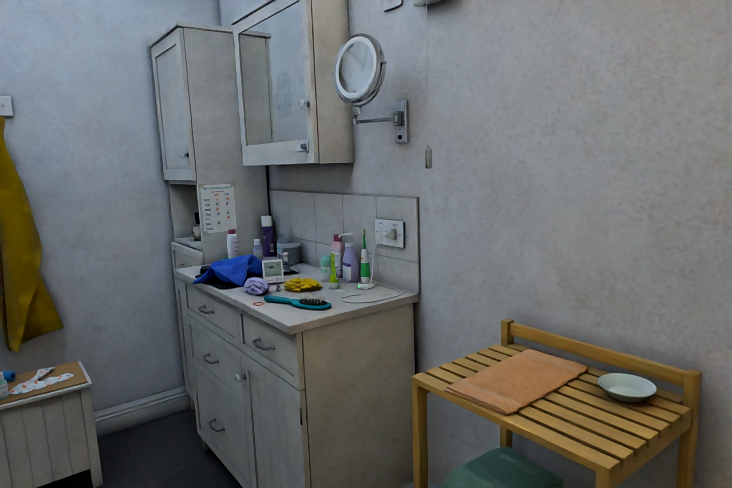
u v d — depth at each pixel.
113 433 2.481
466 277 1.454
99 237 2.368
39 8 2.134
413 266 1.620
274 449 1.618
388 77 1.612
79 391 1.990
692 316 0.989
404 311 1.608
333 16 1.700
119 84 2.347
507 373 1.095
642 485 1.114
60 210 2.262
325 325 1.418
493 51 1.281
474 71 1.337
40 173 2.201
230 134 2.231
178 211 2.537
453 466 1.602
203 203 2.193
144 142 2.439
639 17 0.996
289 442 1.519
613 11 1.034
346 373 1.495
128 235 2.443
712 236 0.944
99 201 2.351
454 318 1.514
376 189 1.736
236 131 2.246
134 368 2.529
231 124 2.229
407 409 1.666
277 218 2.342
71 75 2.229
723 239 0.930
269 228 2.320
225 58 2.180
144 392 2.571
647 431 0.868
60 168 2.244
